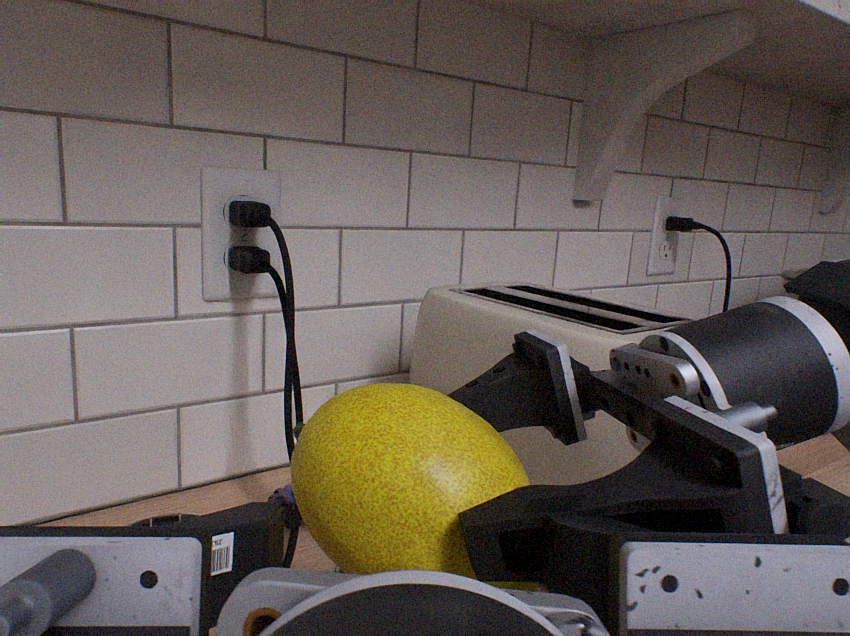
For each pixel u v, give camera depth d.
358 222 0.613
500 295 0.565
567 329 0.432
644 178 0.866
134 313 0.508
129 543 0.103
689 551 0.105
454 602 0.073
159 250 0.510
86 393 0.499
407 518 0.187
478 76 0.664
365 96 0.591
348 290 0.622
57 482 0.500
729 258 0.843
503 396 0.283
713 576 0.105
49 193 0.458
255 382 0.583
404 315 0.669
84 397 0.499
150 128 0.488
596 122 0.751
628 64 0.710
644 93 0.700
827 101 1.096
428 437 0.199
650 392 0.246
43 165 0.452
